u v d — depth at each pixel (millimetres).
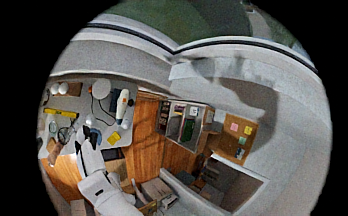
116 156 981
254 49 96
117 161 632
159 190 1662
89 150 113
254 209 713
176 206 1699
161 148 1911
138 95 928
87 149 111
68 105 121
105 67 145
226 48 151
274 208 400
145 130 1432
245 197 1670
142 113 1271
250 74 166
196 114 1135
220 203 4291
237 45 124
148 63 270
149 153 1676
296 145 390
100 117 332
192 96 731
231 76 209
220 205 3936
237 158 960
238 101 429
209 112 964
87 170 95
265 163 716
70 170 362
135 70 246
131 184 1486
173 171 2696
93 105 270
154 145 1718
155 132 1628
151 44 191
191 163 3646
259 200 695
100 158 138
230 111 933
